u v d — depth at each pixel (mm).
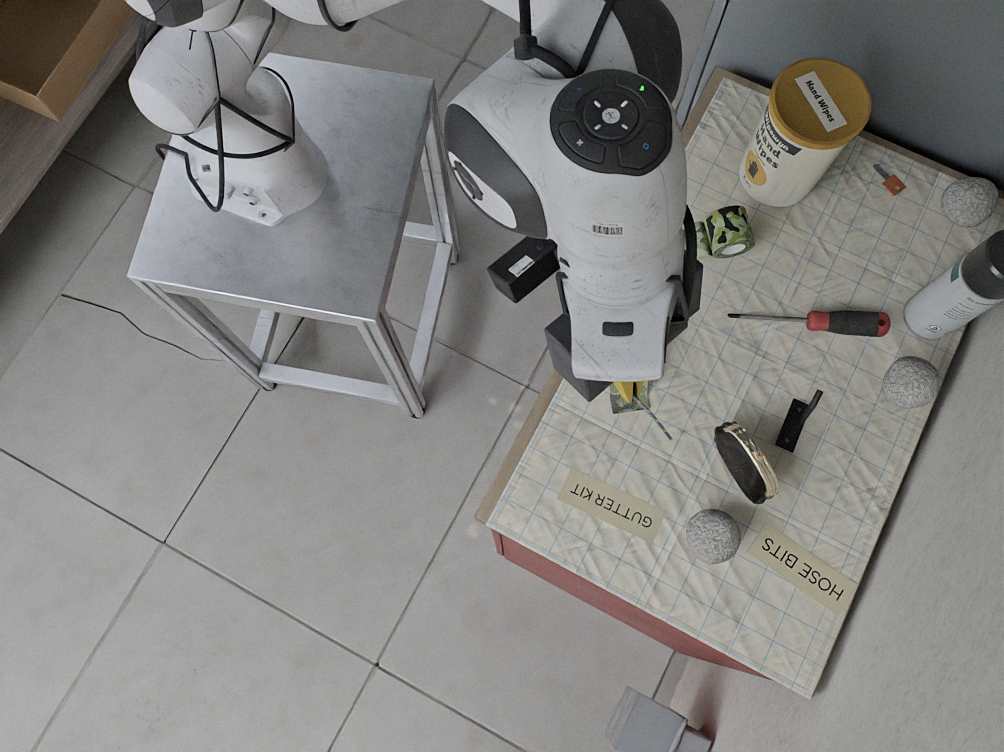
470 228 2131
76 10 1992
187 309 1479
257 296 1319
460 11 2297
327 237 1343
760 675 1178
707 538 976
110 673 1869
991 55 1009
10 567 1933
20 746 1834
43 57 1960
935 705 740
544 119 480
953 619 798
